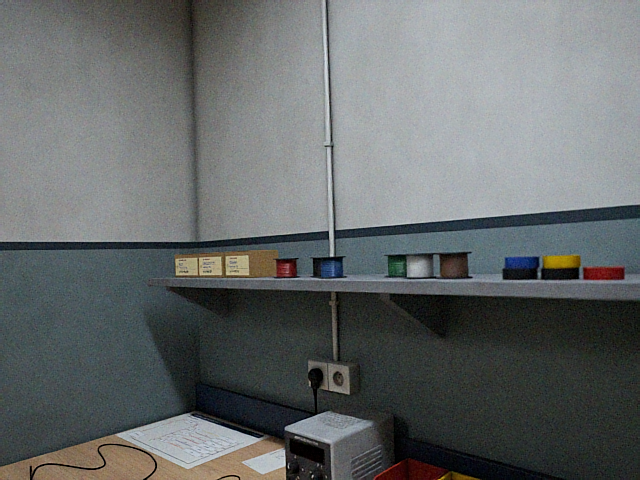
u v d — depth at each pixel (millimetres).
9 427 1393
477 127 1099
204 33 1837
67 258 1527
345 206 1364
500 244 1063
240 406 1630
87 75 1598
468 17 1114
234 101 1711
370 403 1305
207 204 1824
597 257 934
